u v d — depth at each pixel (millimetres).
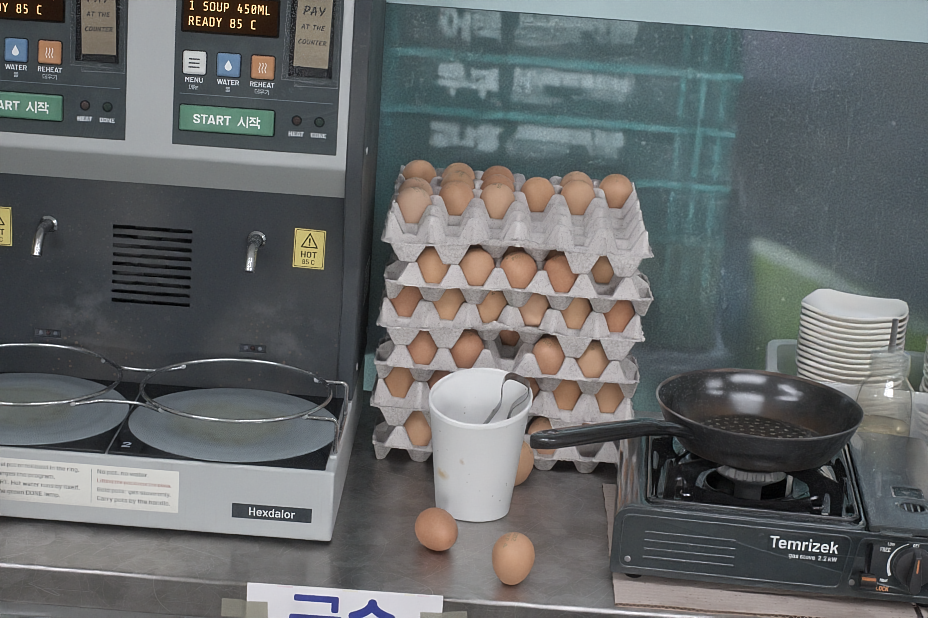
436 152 2720
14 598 2059
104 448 2129
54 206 2288
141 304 2318
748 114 6001
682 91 2660
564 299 2338
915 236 5592
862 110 5987
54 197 2285
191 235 2293
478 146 2713
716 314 6116
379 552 2142
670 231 2716
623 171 2700
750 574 2079
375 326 2778
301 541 2156
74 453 2124
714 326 2891
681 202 2707
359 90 2193
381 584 2064
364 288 2401
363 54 2181
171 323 2324
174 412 2127
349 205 2240
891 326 2374
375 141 2410
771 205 6079
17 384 2299
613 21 2653
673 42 2656
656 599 2063
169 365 2273
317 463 2131
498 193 2432
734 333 5935
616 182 2529
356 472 2362
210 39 2183
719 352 2771
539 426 2389
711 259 2726
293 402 2306
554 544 2196
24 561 2057
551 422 2366
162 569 2062
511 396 2279
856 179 6048
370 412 2567
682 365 2761
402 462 2404
